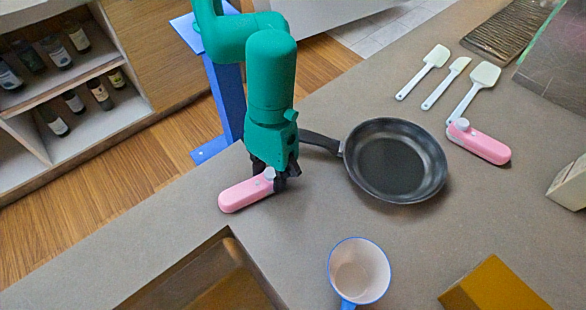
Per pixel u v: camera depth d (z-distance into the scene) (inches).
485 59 35.69
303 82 85.19
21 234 62.36
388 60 36.10
